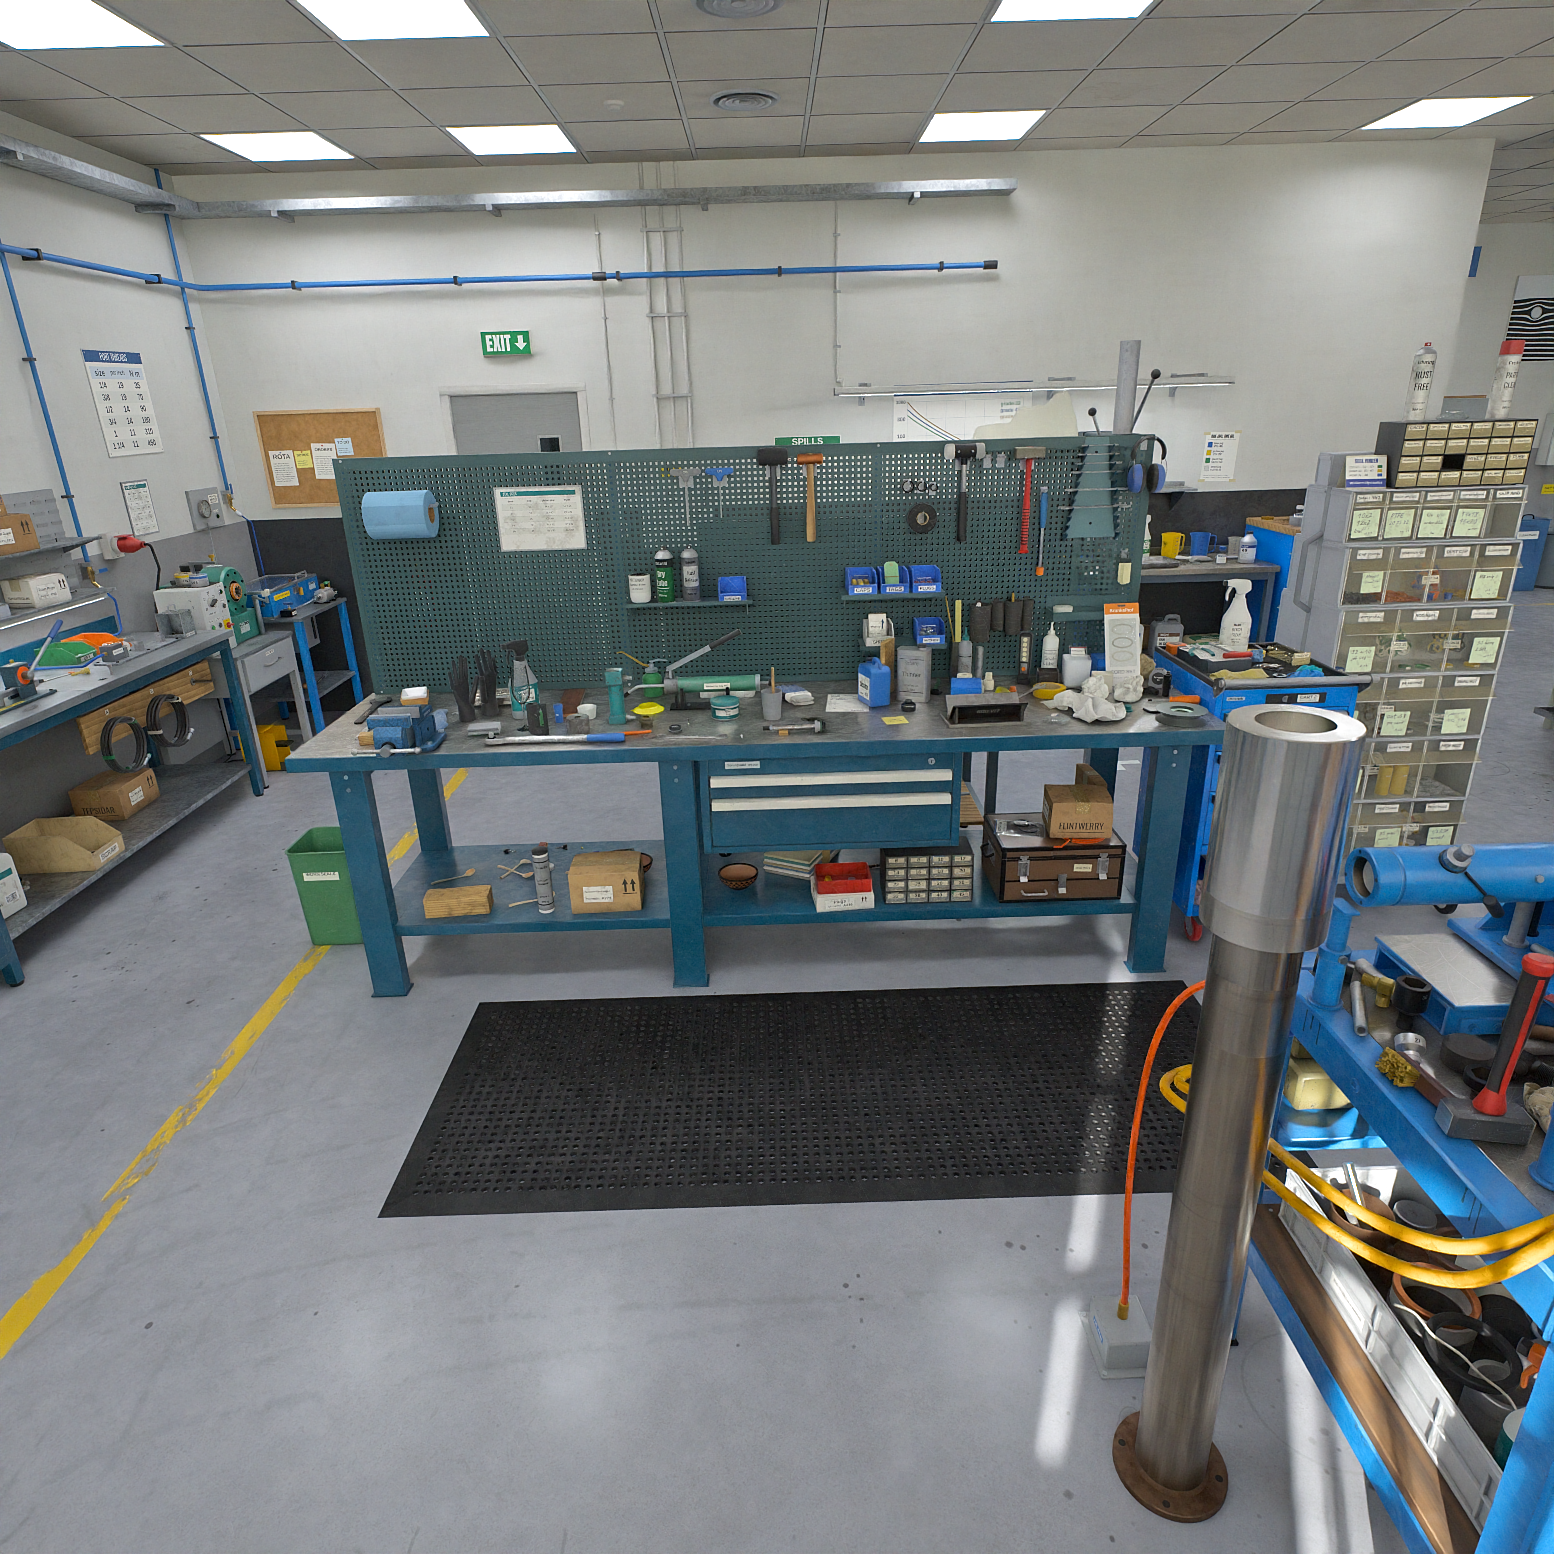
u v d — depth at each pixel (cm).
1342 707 326.5
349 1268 234.5
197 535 575.3
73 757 468.0
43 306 457.5
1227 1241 157.6
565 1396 202.6
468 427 611.6
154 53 372.3
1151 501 633.3
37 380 447.2
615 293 585.5
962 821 408.5
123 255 516.2
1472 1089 141.1
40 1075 307.3
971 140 531.9
